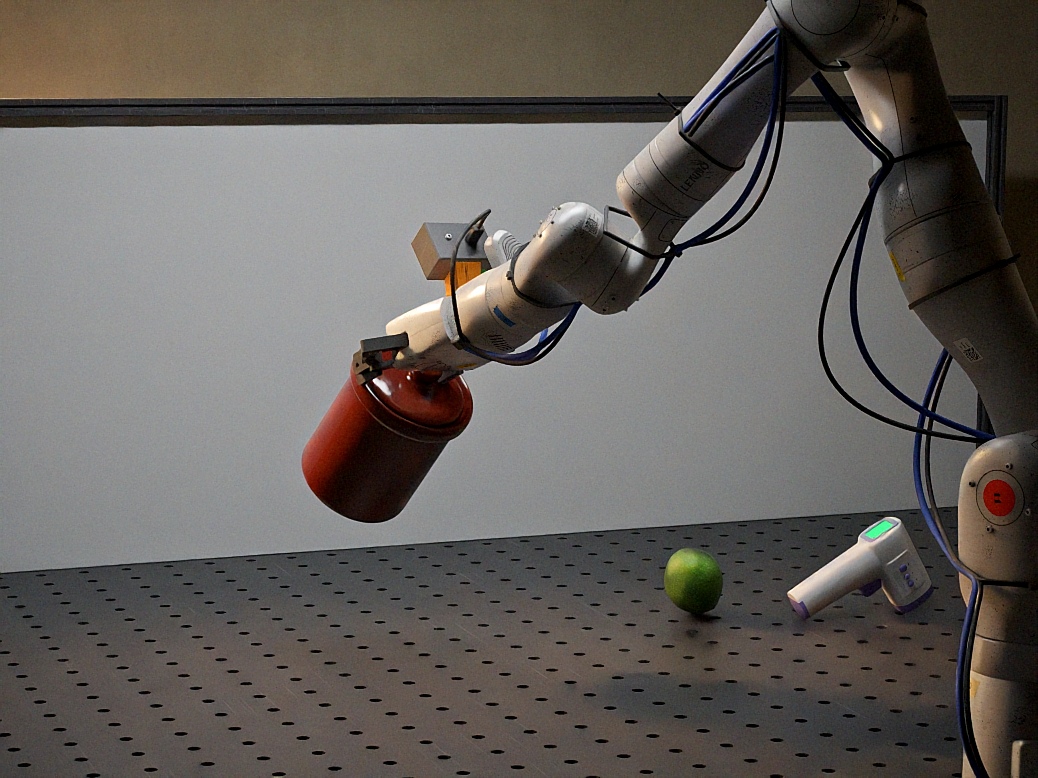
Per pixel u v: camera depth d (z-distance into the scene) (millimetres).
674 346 3225
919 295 1997
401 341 2339
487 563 3029
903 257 2001
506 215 3118
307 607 2795
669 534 3208
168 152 2955
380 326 3079
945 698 2440
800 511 3324
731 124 2067
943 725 2346
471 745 2269
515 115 3104
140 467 2995
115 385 2971
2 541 2948
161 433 2999
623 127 3157
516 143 3109
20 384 2930
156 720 2341
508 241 2325
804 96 3220
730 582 2937
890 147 2034
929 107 2036
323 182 3027
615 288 2151
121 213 2945
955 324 1994
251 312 3018
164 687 2457
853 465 3344
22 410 2935
